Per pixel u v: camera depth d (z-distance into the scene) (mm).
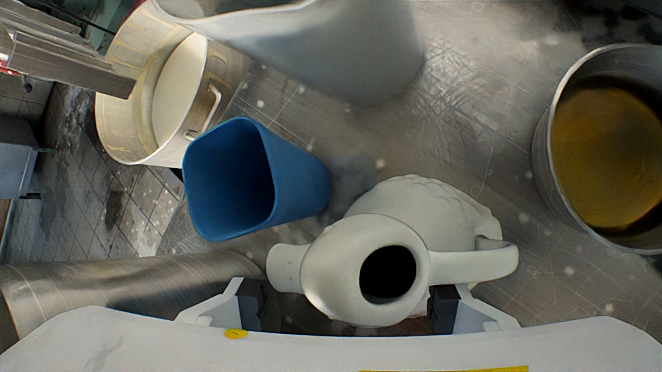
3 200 2483
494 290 220
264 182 270
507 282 217
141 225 1548
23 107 2035
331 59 281
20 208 2278
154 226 1508
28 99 2041
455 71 242
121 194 1631
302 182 211
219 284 230
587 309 192
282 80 298
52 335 79
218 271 242
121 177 1641
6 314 161
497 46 231
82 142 1853
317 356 87
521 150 221
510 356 81
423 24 254
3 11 351
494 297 219
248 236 299
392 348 89
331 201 271
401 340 93
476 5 238
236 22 921
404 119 254
